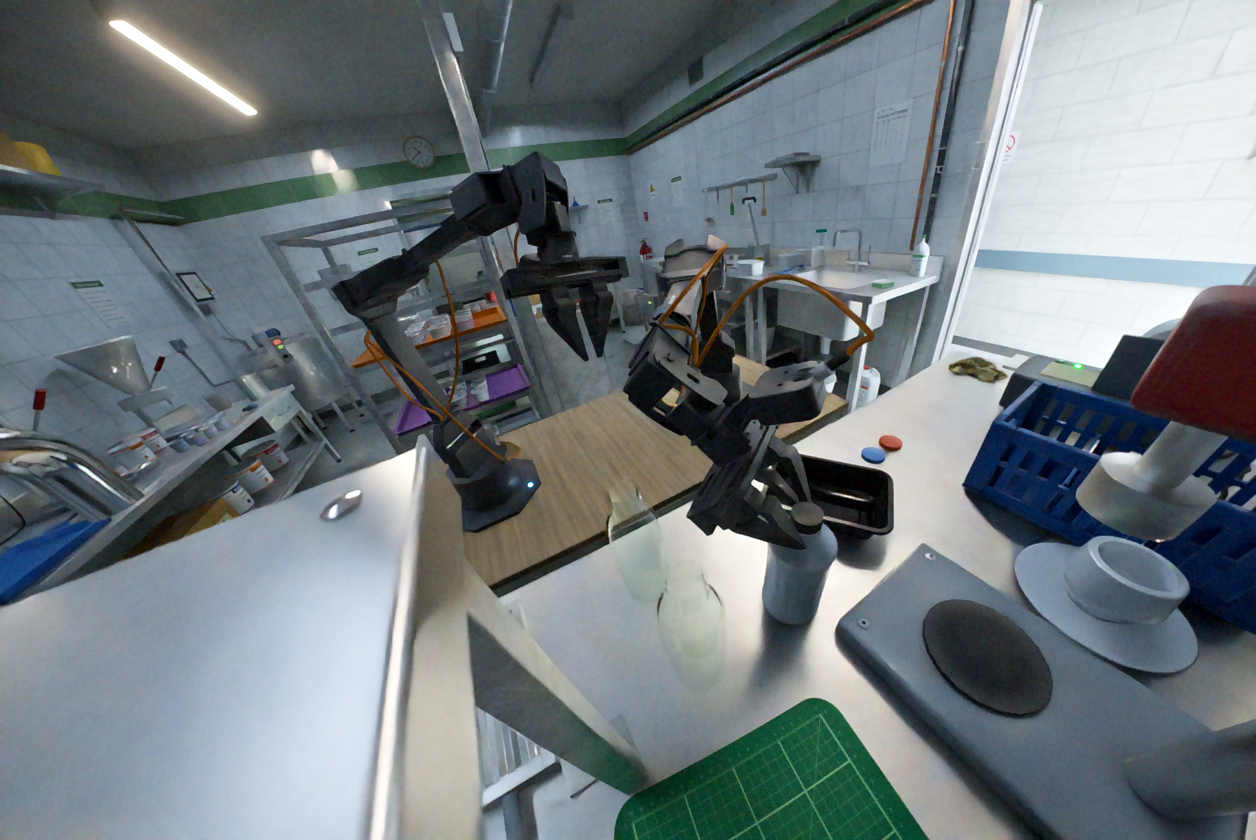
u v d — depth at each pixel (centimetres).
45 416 129.4
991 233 236.2
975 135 135.5
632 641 38.6
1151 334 44.3
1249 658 25.3
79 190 154.9
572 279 36.0
